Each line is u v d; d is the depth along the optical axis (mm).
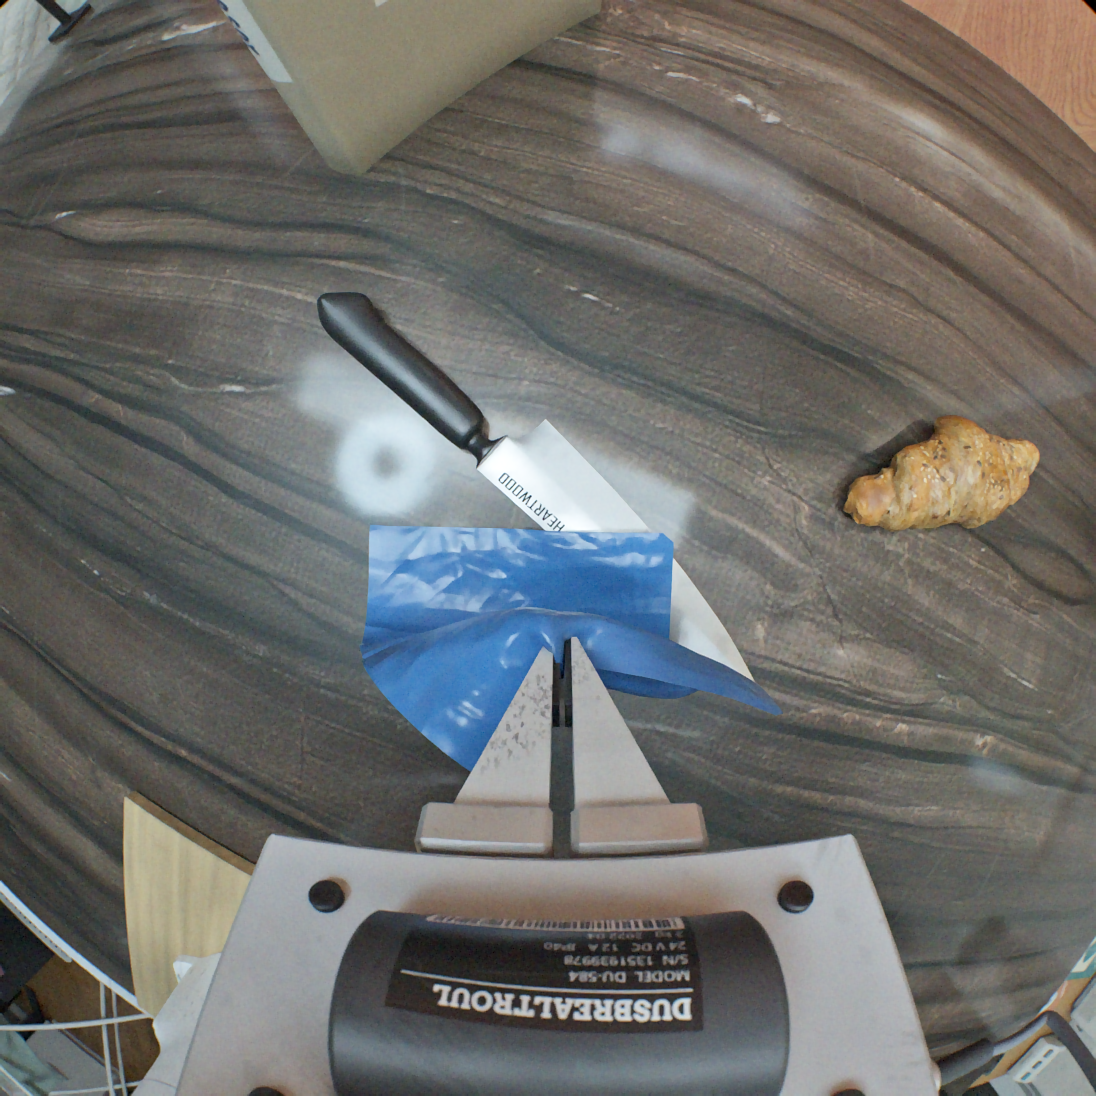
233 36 276
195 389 296
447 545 295
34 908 332
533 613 174
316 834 311
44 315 295
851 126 275
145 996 314
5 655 312
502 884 81
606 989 51
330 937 70
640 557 280
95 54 274
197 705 308
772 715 300
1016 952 311
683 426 292
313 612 302
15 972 939
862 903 71
